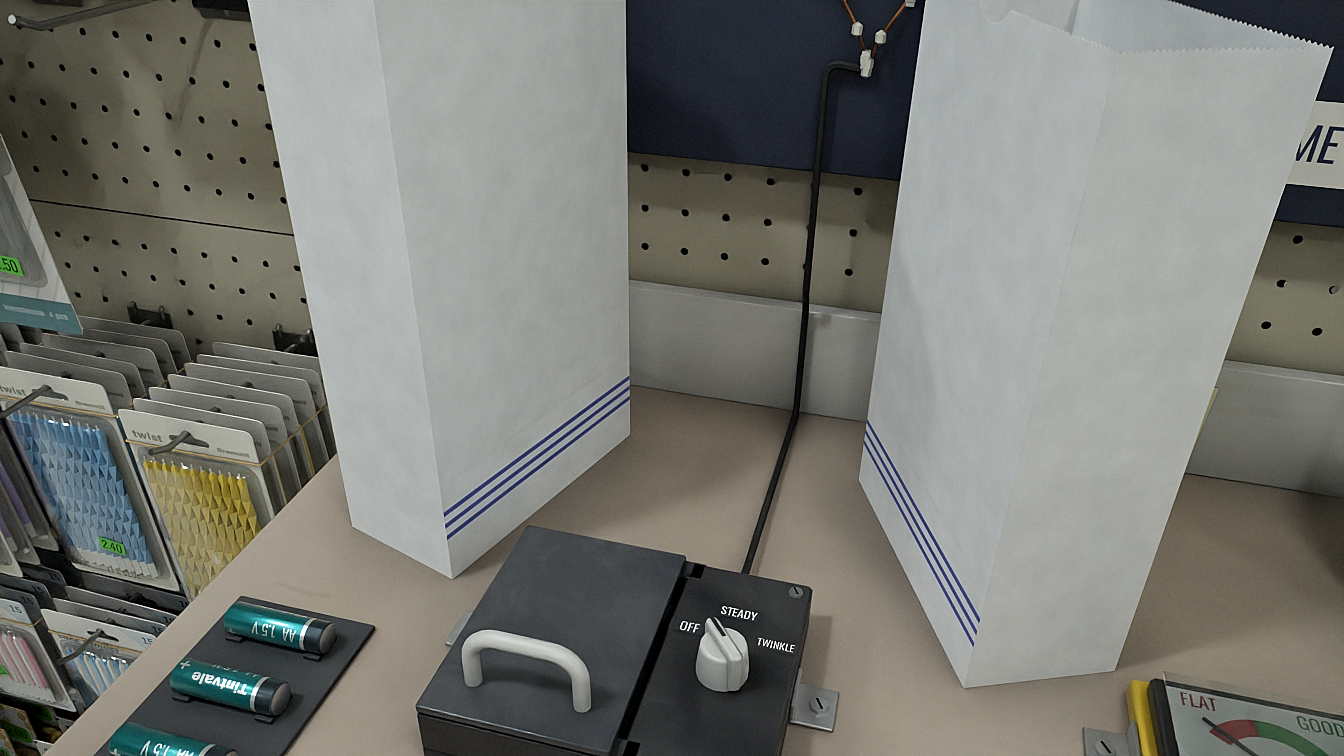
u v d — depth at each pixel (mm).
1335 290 2230
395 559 499
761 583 452
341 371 461
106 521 719
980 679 433
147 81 639
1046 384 354
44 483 713
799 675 425
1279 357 538
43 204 716
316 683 427
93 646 791
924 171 436
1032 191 343
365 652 446
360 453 483
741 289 603
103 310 754
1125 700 431
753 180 566
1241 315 532
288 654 440
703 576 455
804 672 441
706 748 375
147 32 621
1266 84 307
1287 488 562
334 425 485
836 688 434
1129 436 373
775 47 506
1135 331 348
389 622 462
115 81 646
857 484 560
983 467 400
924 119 433
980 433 400
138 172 678
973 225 388
